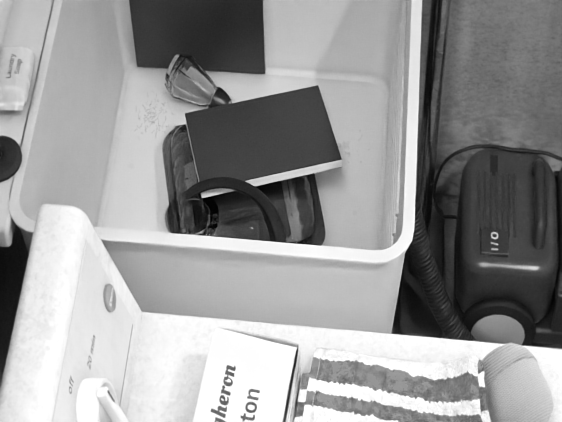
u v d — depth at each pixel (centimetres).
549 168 256.1
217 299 171.2
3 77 172.9
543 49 248.6
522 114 259.6
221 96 213.3
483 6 243.4
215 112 205.8
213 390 138.4
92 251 140.8
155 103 217.0
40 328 132.5
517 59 250.7
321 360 145.2
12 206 166.3
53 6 183.7
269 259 164.3
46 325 132.7
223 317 173.9
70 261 137.1
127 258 167.1
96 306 140.1
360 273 164.4
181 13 211.7
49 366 130.7
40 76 177.2
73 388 133.5
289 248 162.6
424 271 243.7
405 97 179.4
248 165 198.0
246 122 204.0
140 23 213.8
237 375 139.3
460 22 246.4
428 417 141.6
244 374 139.3
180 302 172.5
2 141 168.4
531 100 257.0
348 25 213.4
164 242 163.3
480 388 140.6
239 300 170.9
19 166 169.2
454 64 253.0
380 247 201.8
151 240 163.4
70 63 188.7
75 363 134.5
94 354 138.5
